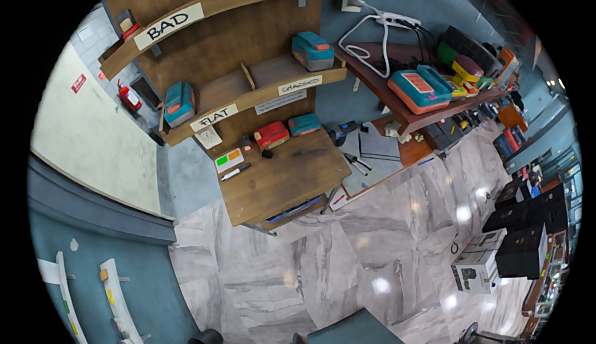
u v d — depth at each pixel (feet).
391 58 1.385
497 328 2.438
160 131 0.990
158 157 5.013
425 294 3.987
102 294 1.196
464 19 1.027
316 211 5.016
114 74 0.380
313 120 2.265
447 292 3.902
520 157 4.248
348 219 4.929
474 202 5.023
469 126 3.711
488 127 6.778
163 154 5.466
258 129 2.282
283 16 0.990
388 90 1.195
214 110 1.106
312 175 2.191
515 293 2.936
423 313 3.740
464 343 2.780
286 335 3.718
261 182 2.159
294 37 1.192
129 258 2.604
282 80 1.233
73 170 1.081
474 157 5.812
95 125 1.797
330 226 4.864
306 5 0.936
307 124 2.295
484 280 2.655
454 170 5.524
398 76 1.045
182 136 1.132
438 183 5.318
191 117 1.106
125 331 1.101
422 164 5.580
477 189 5.226
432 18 1.176
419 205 5.043
